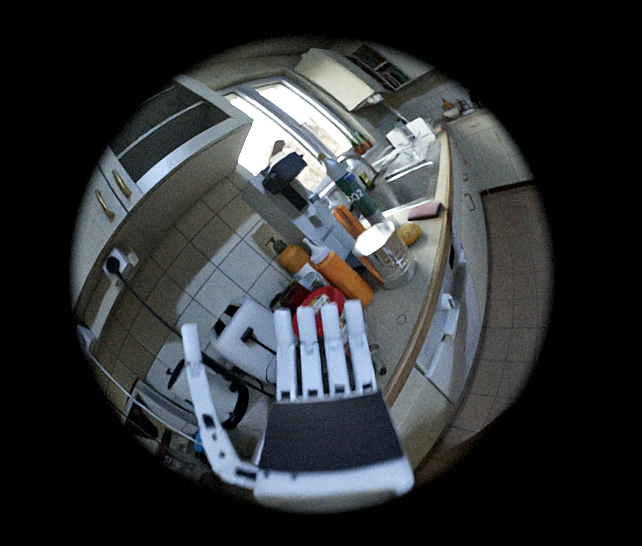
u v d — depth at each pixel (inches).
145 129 14.09
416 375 12.03
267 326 15.81
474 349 24.89
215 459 2.13
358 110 48.28
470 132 34.74
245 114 16.12
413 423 12.54
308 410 3.78
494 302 31.20
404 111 58.51
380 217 23.57
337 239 23.50
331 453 2.45
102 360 13.11
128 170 12.35
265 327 15.69
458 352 18.15
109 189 8.56
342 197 39.18
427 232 16.44
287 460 2.36
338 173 20.93
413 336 10.75
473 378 24.93
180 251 23.25
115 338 15.78
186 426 16.04
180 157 12.75
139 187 10.69
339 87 37.95
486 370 23.39
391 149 54.02
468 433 16.27
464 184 29.12
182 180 15.79
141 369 17.62
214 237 26.04
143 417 10.78
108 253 10.02
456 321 14.06
